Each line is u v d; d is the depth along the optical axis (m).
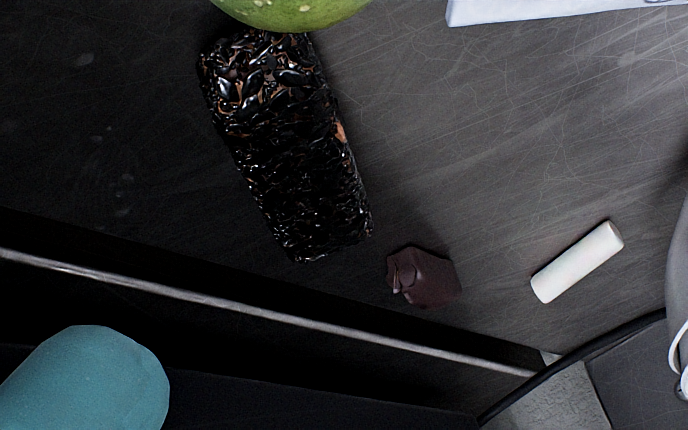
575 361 0.690
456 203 0.478
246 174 0.362
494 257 0.538
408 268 0.490
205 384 0.502
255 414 0.519
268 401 0.532
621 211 0.539
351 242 0.425
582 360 0.716
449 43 0.378
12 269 0.411
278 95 0.331
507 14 0.339
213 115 0.334
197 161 0.390
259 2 0.250
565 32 0.395
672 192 0.539
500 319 0.609
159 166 0.385
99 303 0.453
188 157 0.386
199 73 0.336
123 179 0.385
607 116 0.456
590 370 0.714
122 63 0.334
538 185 0.488
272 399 0.535
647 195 0.533
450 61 0.388
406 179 0.447
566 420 0.742
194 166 0.392
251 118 0.337
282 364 0.566
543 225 0.525
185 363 0.528
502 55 0.395
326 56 0.363
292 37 0.327
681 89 0.456
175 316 0.484
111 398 0.149
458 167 0.452
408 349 0.604
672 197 0.544
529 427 0.757
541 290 0.561
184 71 0.347
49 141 0.355
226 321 0.504
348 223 0.412
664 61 0.433
